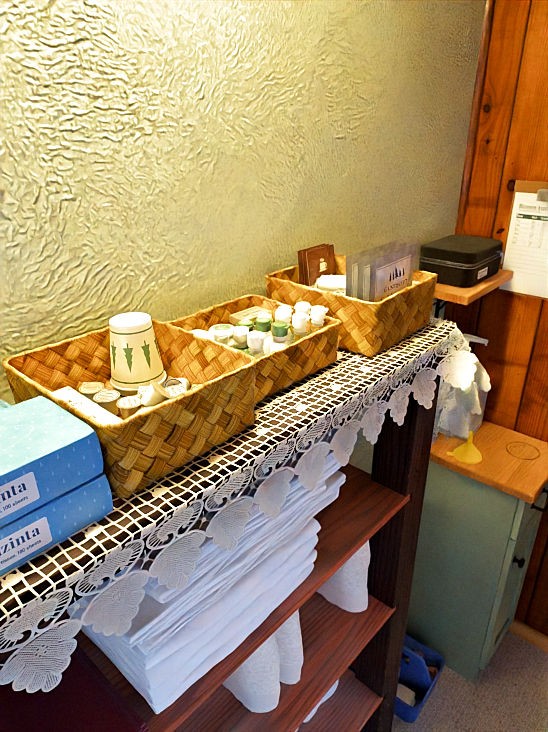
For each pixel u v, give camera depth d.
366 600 1.241
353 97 1.079
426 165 1.376
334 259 1.086
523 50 1.355
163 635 0.671
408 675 1.760
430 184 1.420
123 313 0.821
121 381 0.728
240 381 0.642
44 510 0.484
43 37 0.627
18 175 0.651
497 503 1.507
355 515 1.061
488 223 1.558
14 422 0.522
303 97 0.975
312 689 1.085
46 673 0.499
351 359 0.876
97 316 0.789
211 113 0.835
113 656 0.753
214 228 0.909
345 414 0.810
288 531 0.822
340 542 0.995
